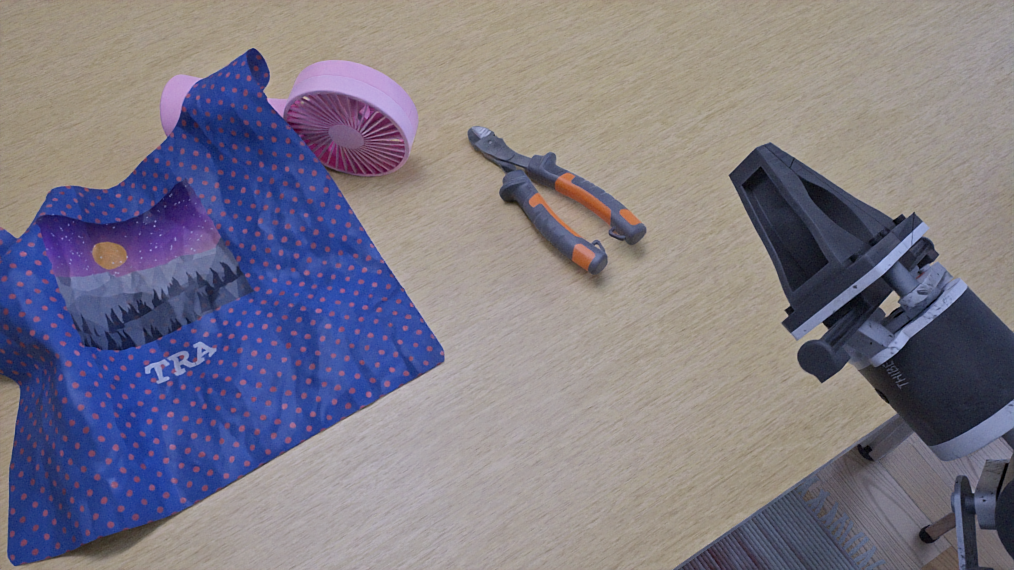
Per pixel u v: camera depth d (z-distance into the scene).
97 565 0.587
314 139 0.727
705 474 0.613
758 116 0.775
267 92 0.798
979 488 0.359
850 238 0.351
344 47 0.825
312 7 0.852
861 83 0.793
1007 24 0.828
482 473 0.615
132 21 0.846
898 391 0.347
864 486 1.381
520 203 0.713
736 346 0.662
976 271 0.692
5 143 0.772
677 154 0.755
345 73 0.662
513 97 0.790
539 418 0.635
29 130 0.779
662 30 0.830
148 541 0.595
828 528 1.349
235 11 0.851
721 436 0.626
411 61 0.814
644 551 0.587
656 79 0.799
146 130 0.777
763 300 0.682
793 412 0.635
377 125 0.695
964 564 0.353
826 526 1.350
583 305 0.682
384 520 0.599
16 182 0.750
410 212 0.728
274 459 0.622
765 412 0.635
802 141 0.760
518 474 0.614
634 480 0.611
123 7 0.856
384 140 0.767
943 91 0.787
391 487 0.611
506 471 0.616
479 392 0.646
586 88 0.795
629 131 0.769
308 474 0.617
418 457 0.622
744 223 0.718
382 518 0.600
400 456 0.622
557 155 0.756
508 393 0.645
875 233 0.370
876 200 0.728
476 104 0.787
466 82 0.800
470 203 0.732
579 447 0.624
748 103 0.783
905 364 0.339
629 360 0.658
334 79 0.659
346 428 0.633
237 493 0.610
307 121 0.697
